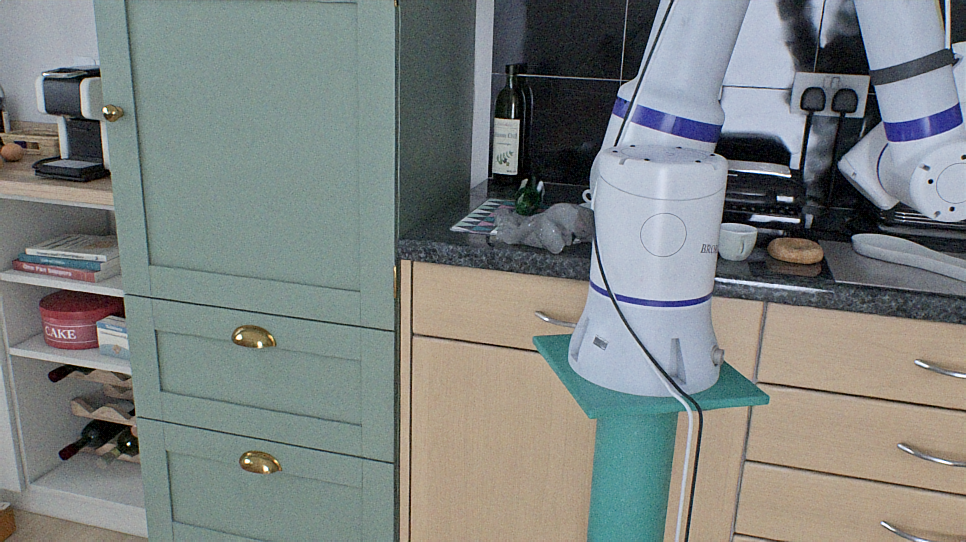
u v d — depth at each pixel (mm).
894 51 978
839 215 1725
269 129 1555
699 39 1106
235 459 1794
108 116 1597
